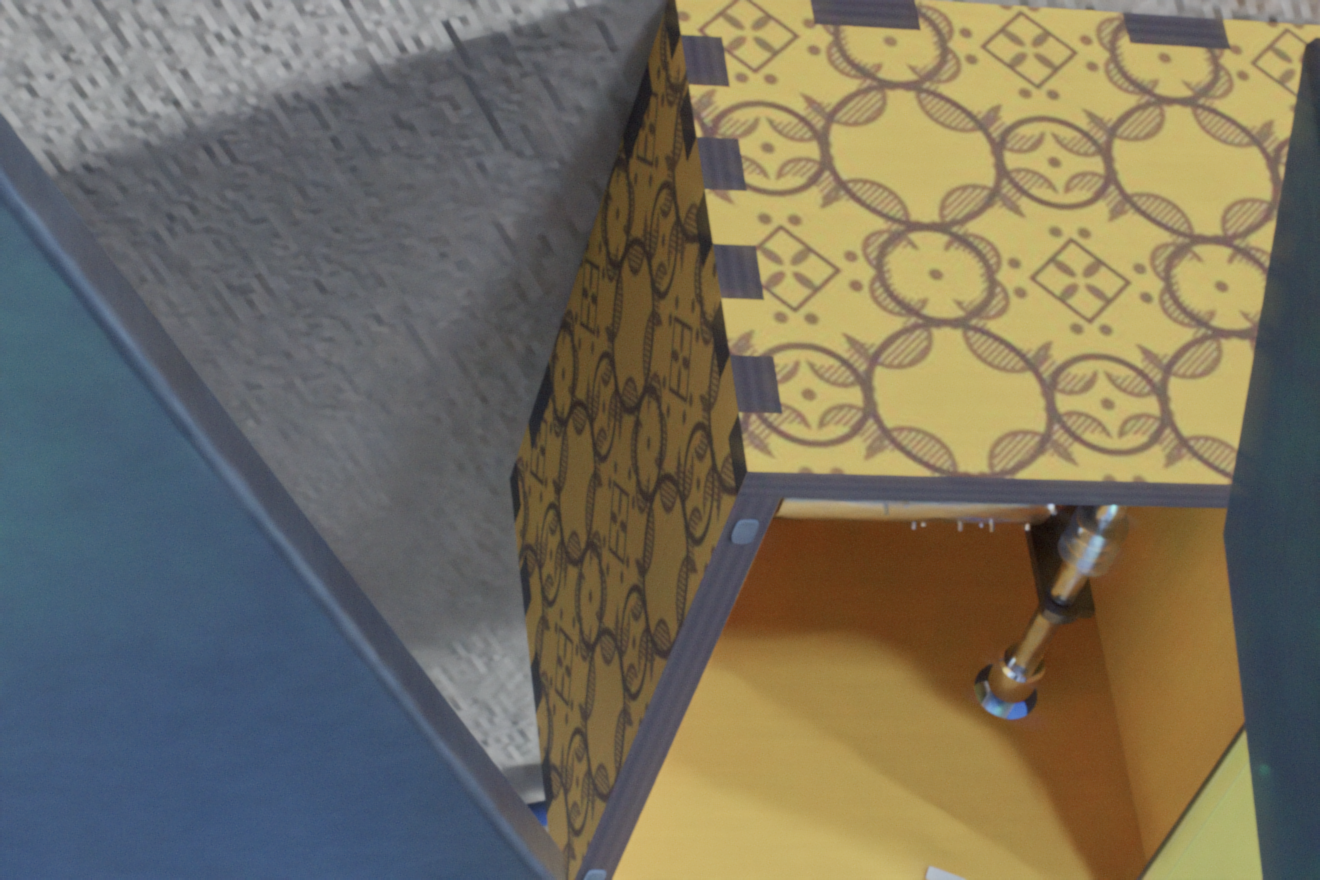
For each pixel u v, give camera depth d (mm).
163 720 228
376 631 228
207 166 276
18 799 233
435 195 282
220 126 272
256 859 244
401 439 309
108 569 213
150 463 206
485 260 289
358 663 227
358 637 225
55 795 233
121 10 260
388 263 288
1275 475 94
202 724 229
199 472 207
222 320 292
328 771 237
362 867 248
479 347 299
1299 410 90
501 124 275
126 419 202
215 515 211
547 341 299
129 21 261
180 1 260
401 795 241
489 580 329
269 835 242
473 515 320
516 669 342
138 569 214
